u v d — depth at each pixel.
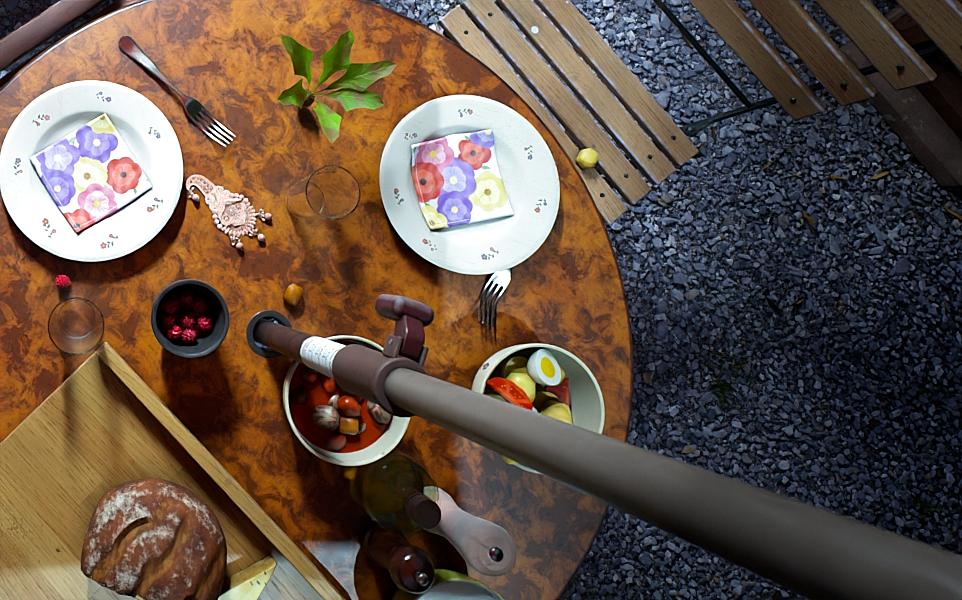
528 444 0.367
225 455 0.912
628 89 1.263
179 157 0.939
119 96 0.950
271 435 0.917
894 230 1.716
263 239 0.943
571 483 0.339
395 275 0.949
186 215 0.953
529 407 0.833
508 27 1.274
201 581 0.798
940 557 0.199
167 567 0.794
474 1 1.279
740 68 1.768
